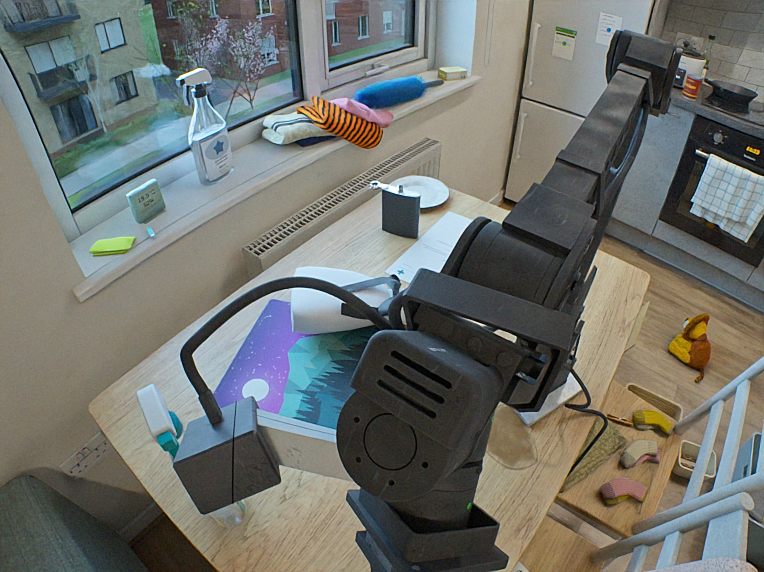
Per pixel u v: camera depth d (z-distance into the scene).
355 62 1.396
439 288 0.225
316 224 1.153
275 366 0.784
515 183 2.419
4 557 0.604
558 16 1.711
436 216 1.130
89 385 0.872
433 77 1.619
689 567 0.457
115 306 0.861
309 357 0.800
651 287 2.031
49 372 0.770
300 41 1.148
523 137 2.221
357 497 0.290
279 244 1.077
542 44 1.848
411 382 0.193
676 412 1.370
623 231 2.270
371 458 0.194
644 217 2.078
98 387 0.896
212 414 0.229
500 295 0.221
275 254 1.075
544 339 0.201
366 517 0.262
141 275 0.888
